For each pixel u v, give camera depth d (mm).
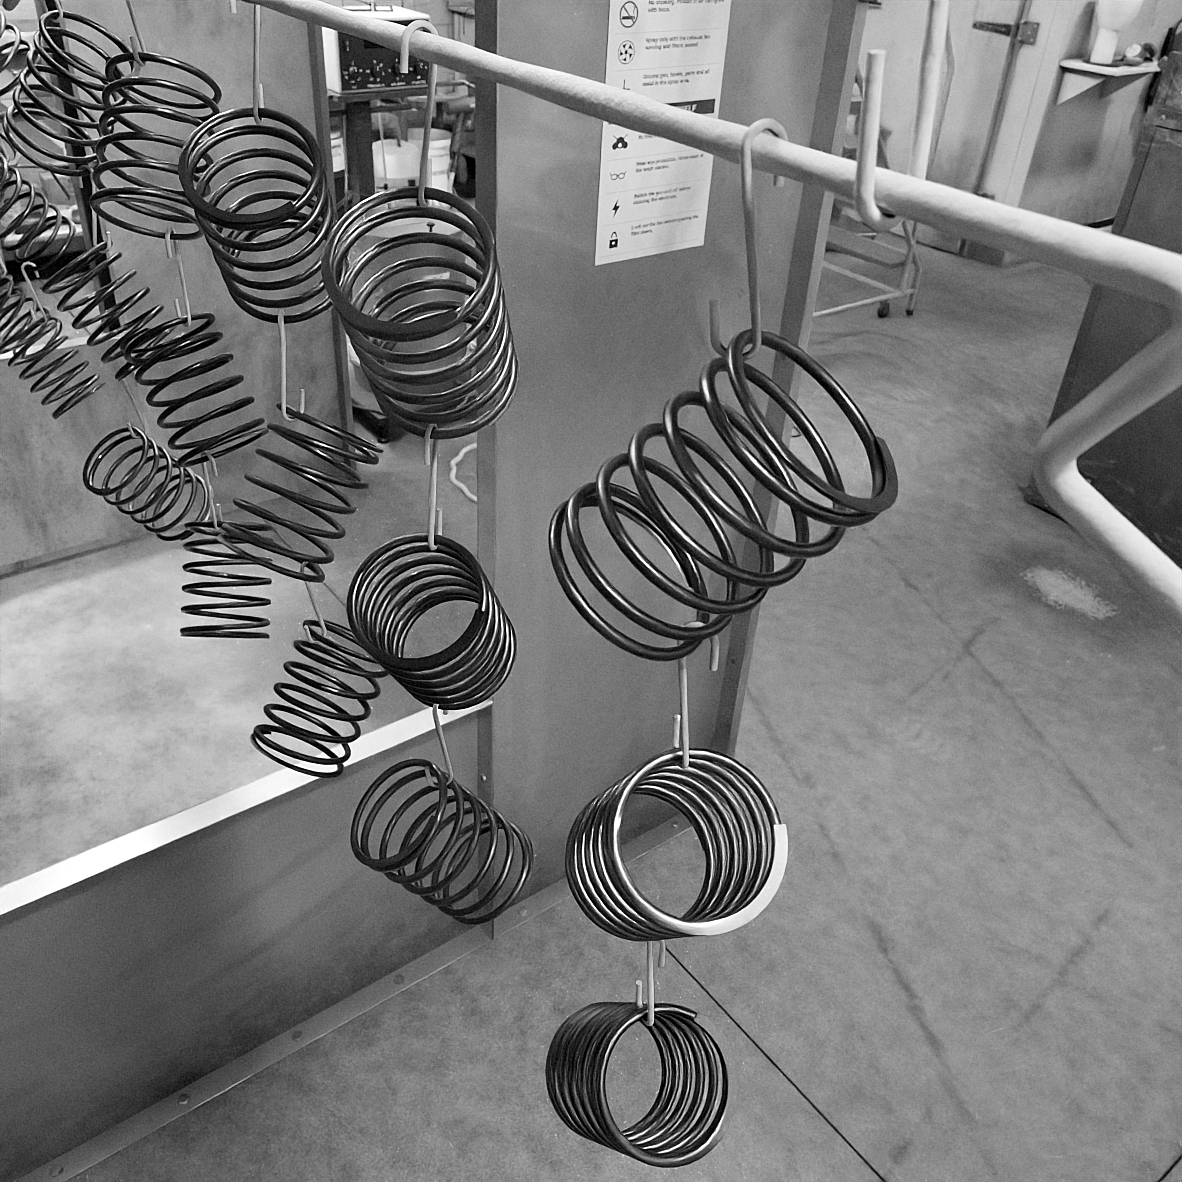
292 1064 1751
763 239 1569
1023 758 2443
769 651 2722
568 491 1579
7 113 919
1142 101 5471
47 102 7389
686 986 1909
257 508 732
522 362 1409
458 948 1946
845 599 2931
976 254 5512
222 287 2810
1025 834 2251
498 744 1768
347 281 519
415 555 3000
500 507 1512
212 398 2943
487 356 1340
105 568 2872
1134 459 3093
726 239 1524
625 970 1929
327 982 1801
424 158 488
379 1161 1630
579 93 385
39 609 2707
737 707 2094
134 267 2653
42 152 917
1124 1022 1894
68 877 1332
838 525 359
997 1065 1814
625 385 1544
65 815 2157
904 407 3982
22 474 2731
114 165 748
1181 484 3007
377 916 1796
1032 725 2539
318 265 660
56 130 6759
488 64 424
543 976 1910
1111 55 4819
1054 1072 1808
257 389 3011
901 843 2213
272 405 3063
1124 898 2124
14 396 2628
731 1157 1663
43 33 860
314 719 912
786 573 391
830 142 1502
